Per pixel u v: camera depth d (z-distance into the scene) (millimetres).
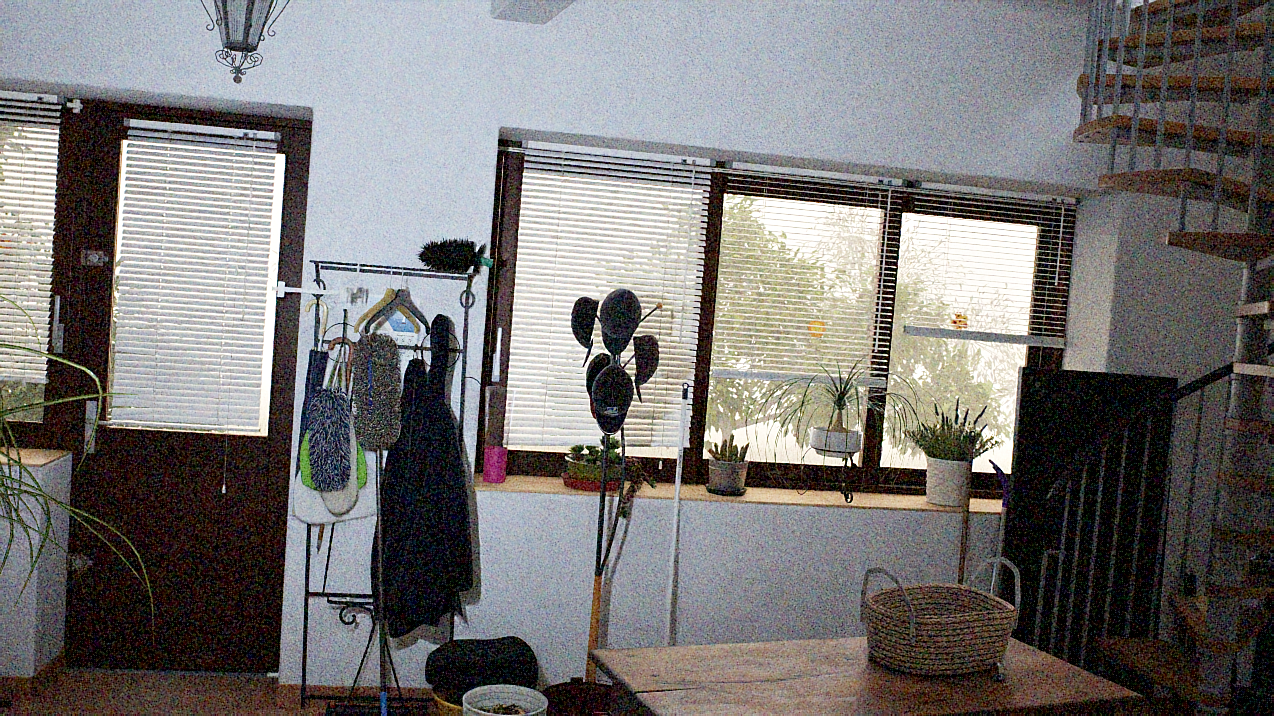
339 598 4459
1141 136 3945
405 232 4410
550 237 4826
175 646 4714
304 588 4433
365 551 4464
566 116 4486
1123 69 4877
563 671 4631
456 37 4394
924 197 5101
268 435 4726
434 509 4219
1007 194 5154
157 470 4666
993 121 4790
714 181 4982
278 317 4699
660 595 4679
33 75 4143
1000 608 3264
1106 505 4915
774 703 2727
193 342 4617
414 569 4192
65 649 4628
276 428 4726
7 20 4115
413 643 4520
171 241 4580
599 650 3037
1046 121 4832
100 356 4589
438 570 4222
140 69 4206
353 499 4324
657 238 4915
